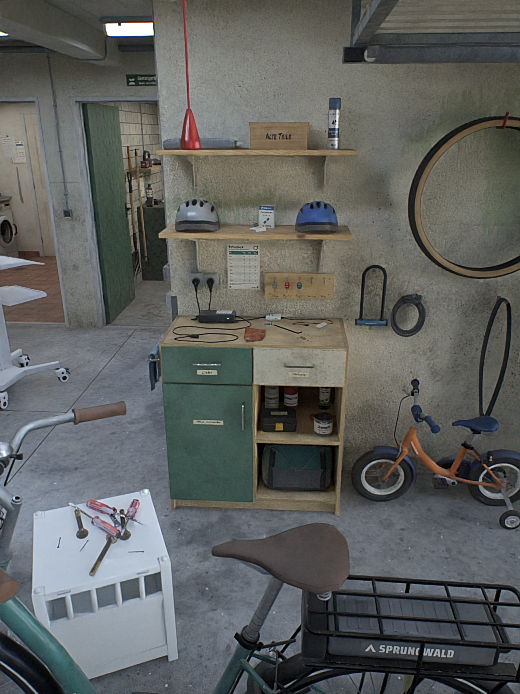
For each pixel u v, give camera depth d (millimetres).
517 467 2691
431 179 2503
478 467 2706
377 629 1128
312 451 2713
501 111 2384
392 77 2362
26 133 7832
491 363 2808
